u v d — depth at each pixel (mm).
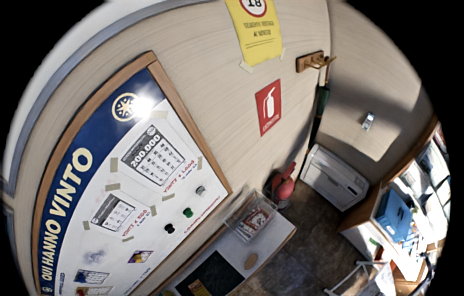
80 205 182
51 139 89
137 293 615
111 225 268
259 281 1472
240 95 332
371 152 784
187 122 267
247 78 303
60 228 150
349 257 1234
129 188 263
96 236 244
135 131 205
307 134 1014
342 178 1121
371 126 633
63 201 144
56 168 110
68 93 76
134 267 432
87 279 257
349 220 1203
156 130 234
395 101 286
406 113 245
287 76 393
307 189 1757
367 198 1003
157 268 557
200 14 110
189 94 243
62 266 163
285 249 1550
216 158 435
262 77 330
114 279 373
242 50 227
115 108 153
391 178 619
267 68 314
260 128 493
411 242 421
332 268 1266
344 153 1098
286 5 122
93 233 233
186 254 739
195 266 832
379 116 505
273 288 1391
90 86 102
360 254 1183
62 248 161
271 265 1518
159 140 252
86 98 109
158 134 243
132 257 392
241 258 790
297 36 257
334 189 1334
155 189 318
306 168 1527
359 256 1179
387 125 479
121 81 127
